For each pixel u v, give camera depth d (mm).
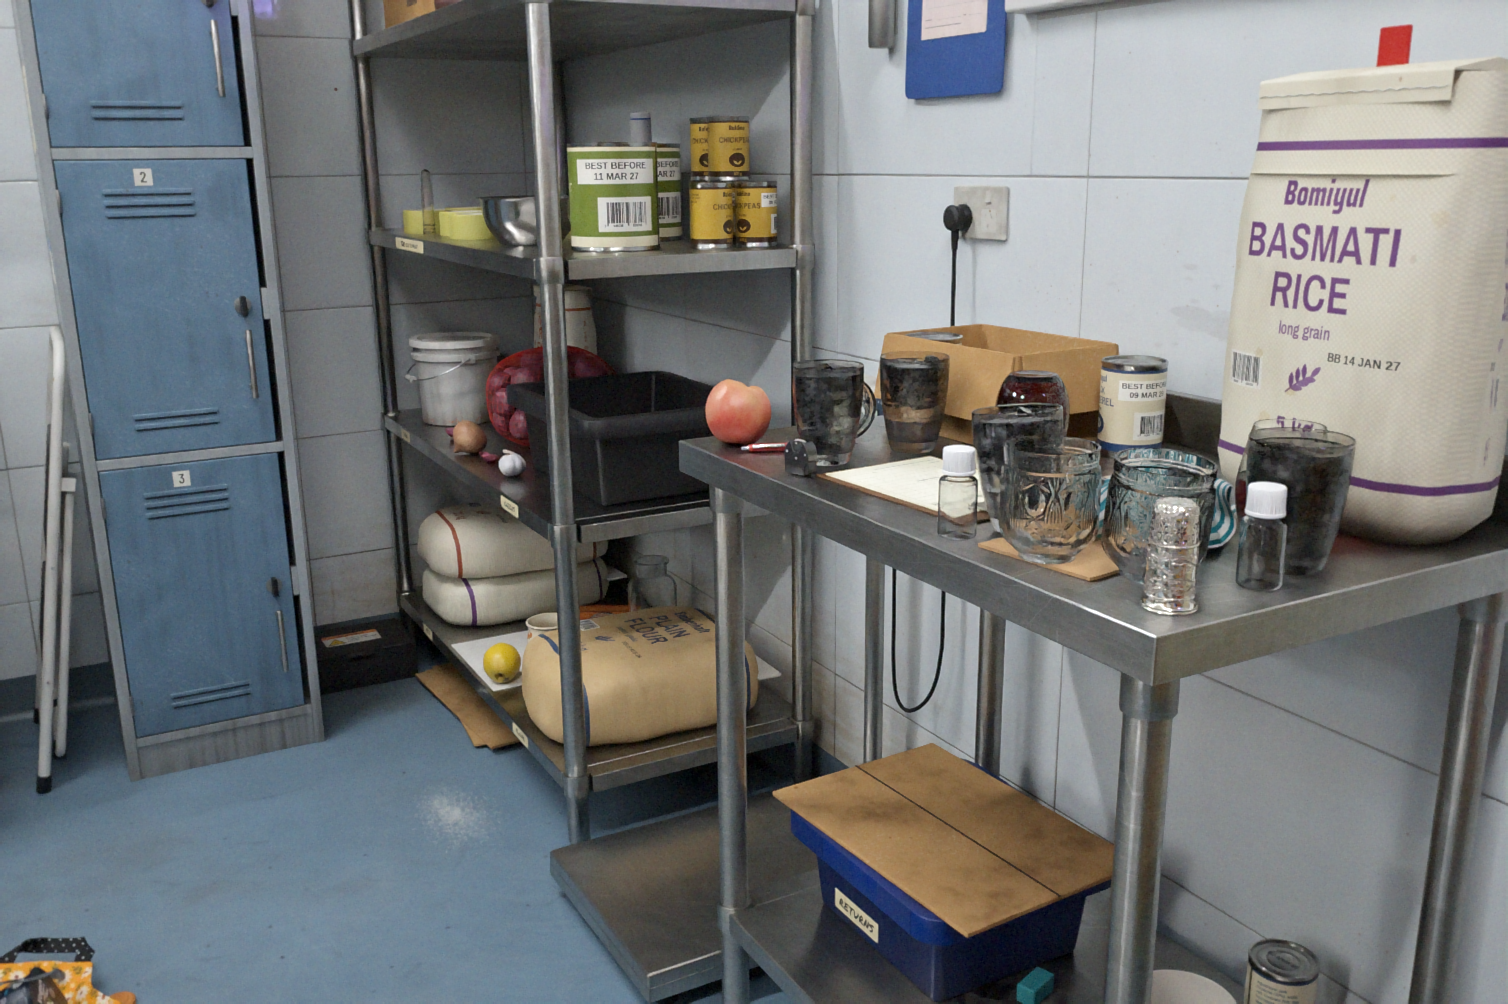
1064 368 1520
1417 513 1124
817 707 2495
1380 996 1453
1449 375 1091
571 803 2251
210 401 2531
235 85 2430
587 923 2115
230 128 2442
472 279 3194
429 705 2970
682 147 2678
